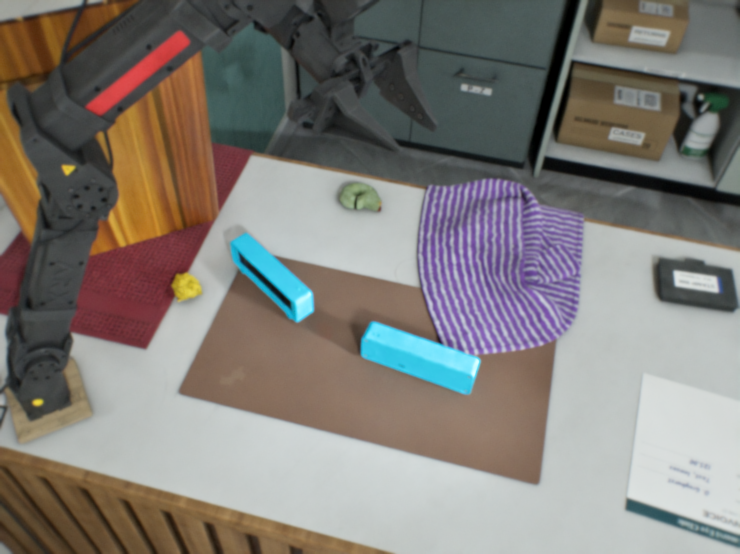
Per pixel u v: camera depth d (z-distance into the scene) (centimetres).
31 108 66.5
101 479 89.9
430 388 98.9
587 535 86.9
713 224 249.9
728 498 90.2
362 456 92.6
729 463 93.2
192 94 97.9
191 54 67.4
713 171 250.5
